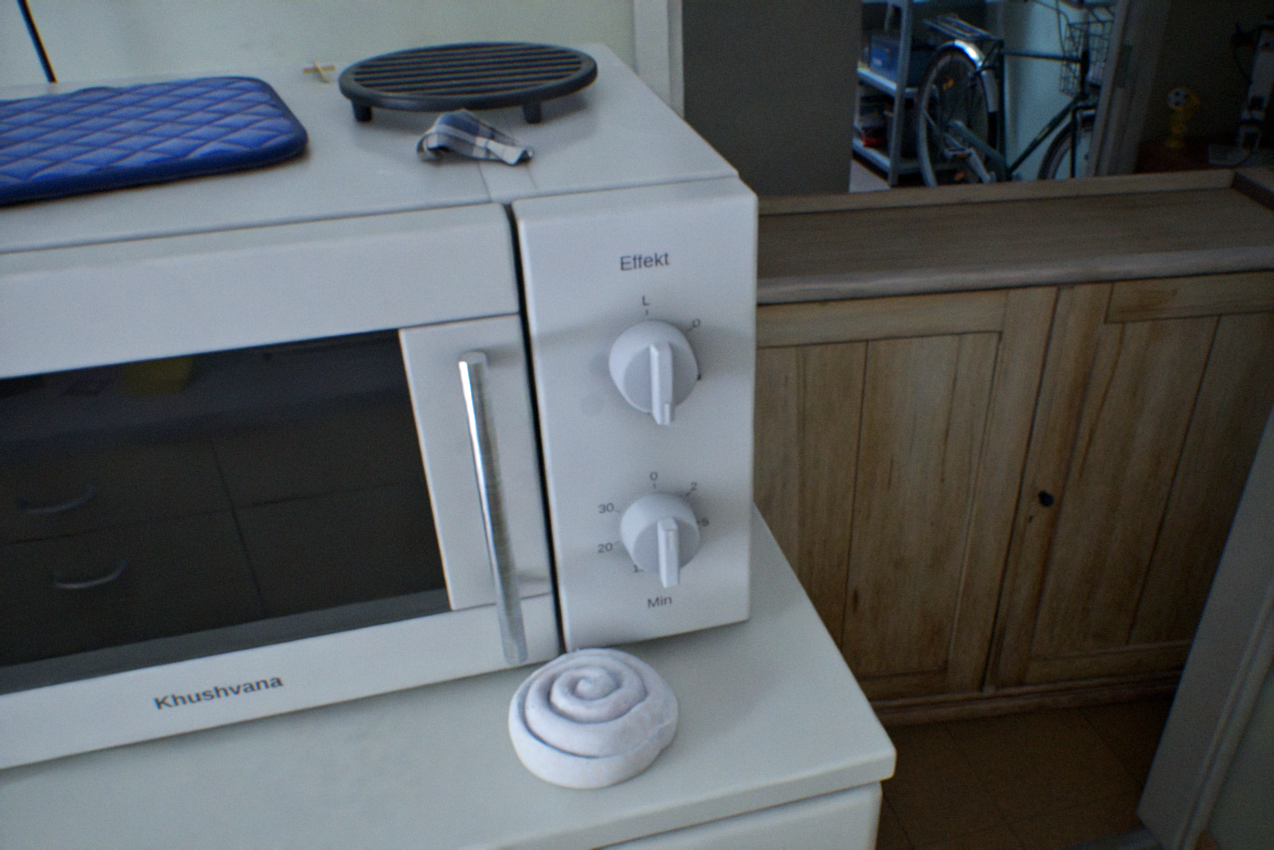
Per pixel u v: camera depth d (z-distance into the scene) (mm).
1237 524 1631
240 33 837
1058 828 2004
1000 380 1811
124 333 432
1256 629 1635
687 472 545
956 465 1911
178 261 422
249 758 554
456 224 447
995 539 2009
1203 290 1762
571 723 524
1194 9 2834
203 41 833
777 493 1896
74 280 416
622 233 466
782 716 572
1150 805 1975
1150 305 1765
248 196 478
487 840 508
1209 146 2908
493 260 457
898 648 2150
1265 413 1931
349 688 562
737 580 595
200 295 432
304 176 501
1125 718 2235
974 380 1814
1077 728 2214
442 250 448
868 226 1966
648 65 923
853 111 2670
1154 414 1902
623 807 523
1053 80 4442
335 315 451
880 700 2217
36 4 791
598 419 514
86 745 537
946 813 2038
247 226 452
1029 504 1958
